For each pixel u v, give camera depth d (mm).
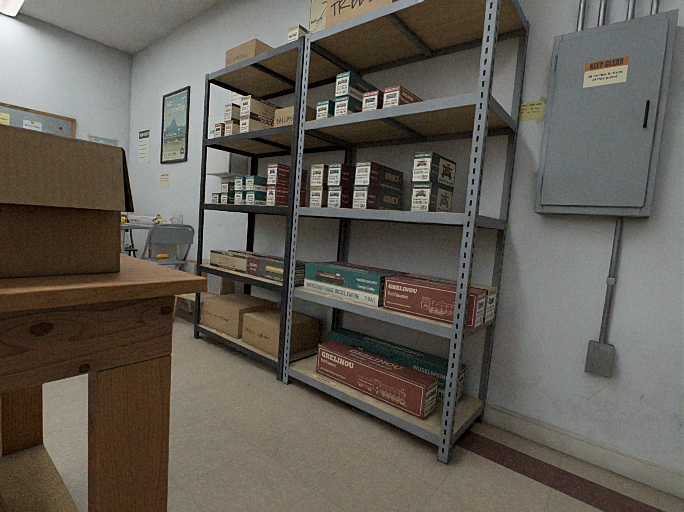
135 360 442
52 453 1240
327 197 1833
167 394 480
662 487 1282
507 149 1608
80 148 407
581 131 1336
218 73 2287
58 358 379
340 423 1585
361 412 1693
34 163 372
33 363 363
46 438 1316
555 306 1506
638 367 1333
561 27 1469
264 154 2693
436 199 1515
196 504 1074
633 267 1338
